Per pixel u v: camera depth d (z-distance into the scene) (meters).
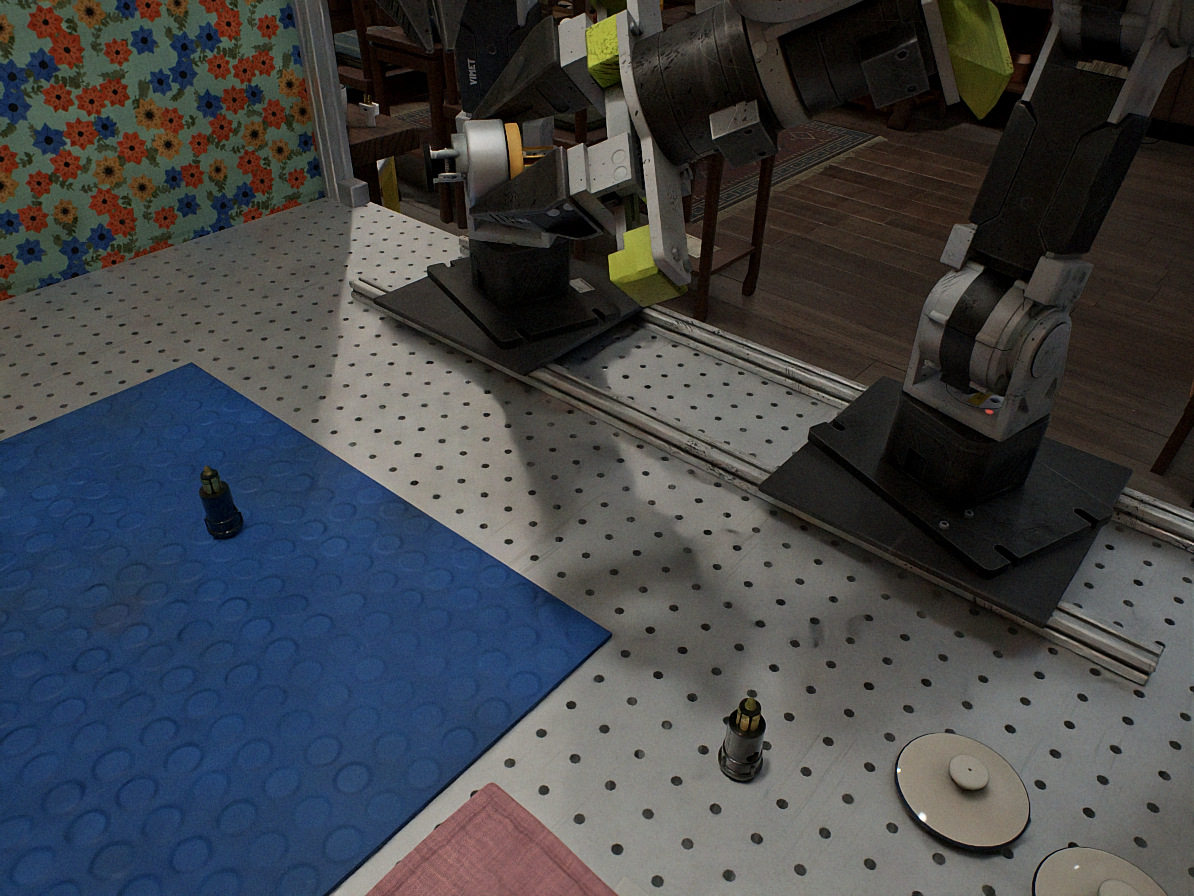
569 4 5.240
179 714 0.499
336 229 1.062
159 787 0.462
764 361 0.799
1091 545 0.634
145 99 0.928
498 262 0.802
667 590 0.590
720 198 3.355
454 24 0.425
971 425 0.585
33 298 0.905
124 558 0.598
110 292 0.921
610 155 0.367
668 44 0.354
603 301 0.848
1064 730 0.507
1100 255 3.013
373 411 0.753
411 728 0.494
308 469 0.680
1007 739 0.501
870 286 2.785
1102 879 0.424
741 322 2.576
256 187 1.066
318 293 0.927
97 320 0.871
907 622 0.571
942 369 0.580
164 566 0.593
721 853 0.444
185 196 1.003
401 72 3.142
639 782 0.475
